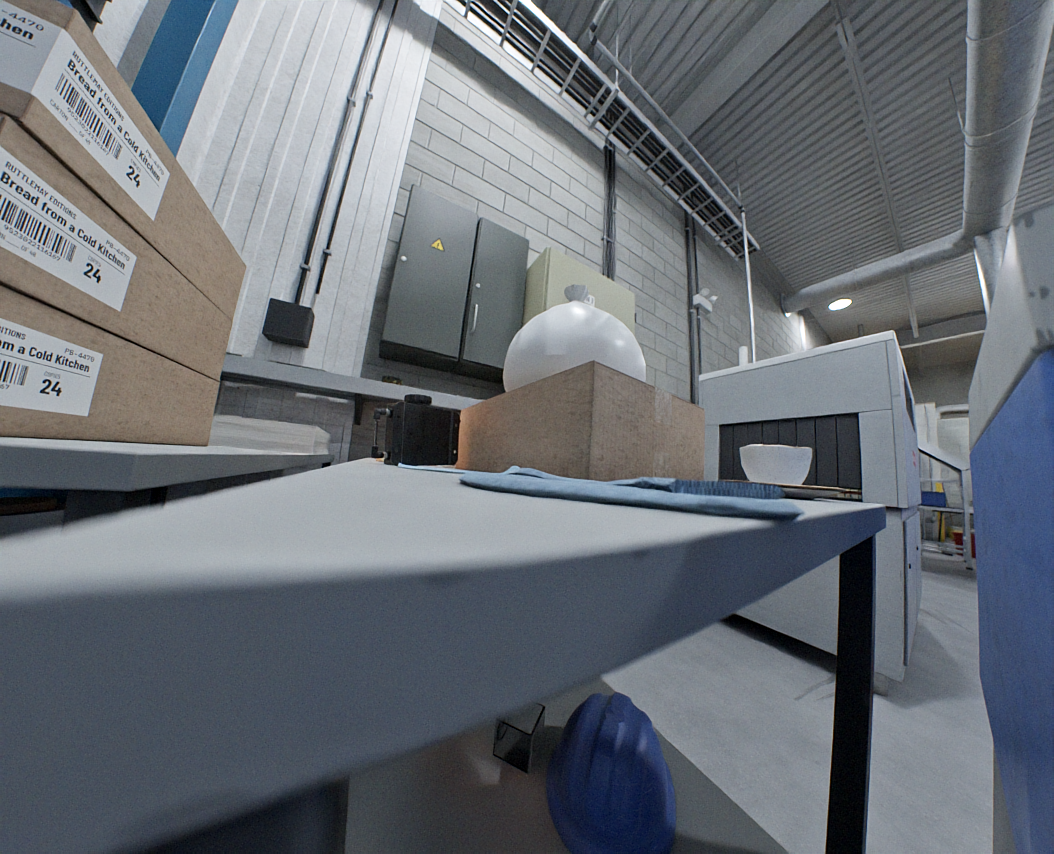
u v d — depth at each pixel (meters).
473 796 0.412
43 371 0.250
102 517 0.197
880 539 1.076
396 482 0.174
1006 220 2.803
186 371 0.461
